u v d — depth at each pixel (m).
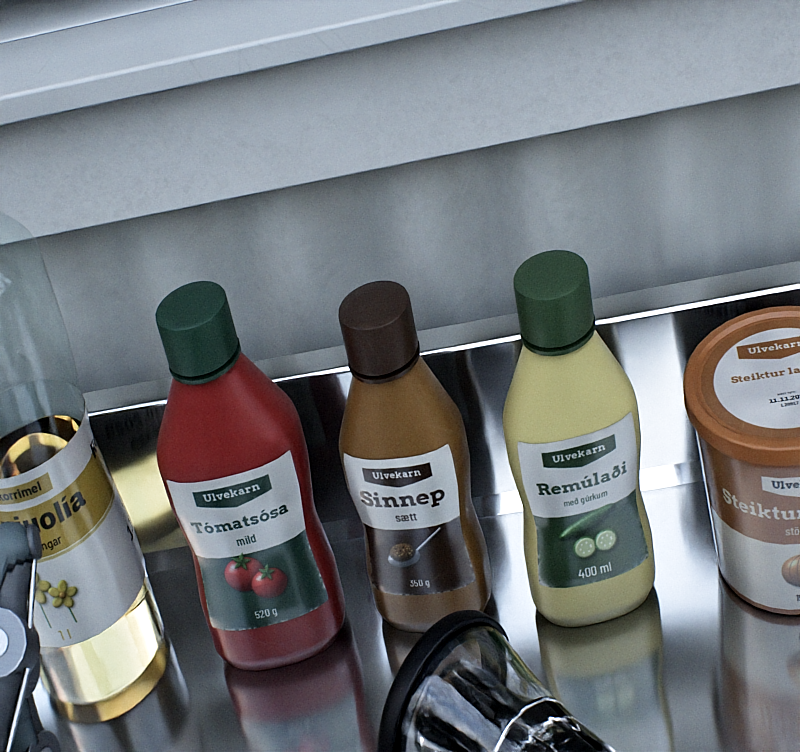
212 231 0.881
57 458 0.766
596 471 0.751
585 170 0.851
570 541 0.775
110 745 0.820
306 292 0.882
